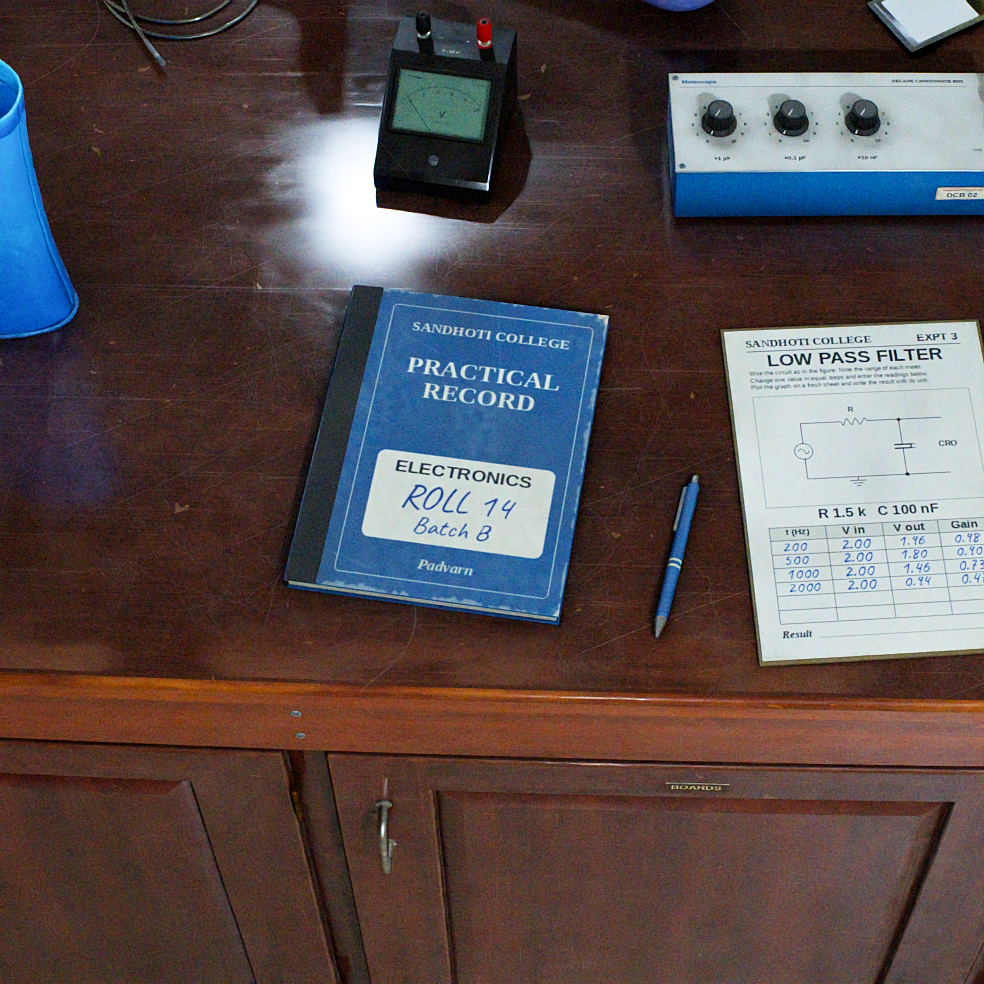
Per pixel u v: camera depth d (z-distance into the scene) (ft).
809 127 6.183
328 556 5.722
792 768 5.904
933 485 5.842
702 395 6.003
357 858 6.503
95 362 6.085
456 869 6.563
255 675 5.603
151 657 5.631
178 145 6.466
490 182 6.271
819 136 6.166
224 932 7.087
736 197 6.206
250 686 5.598
